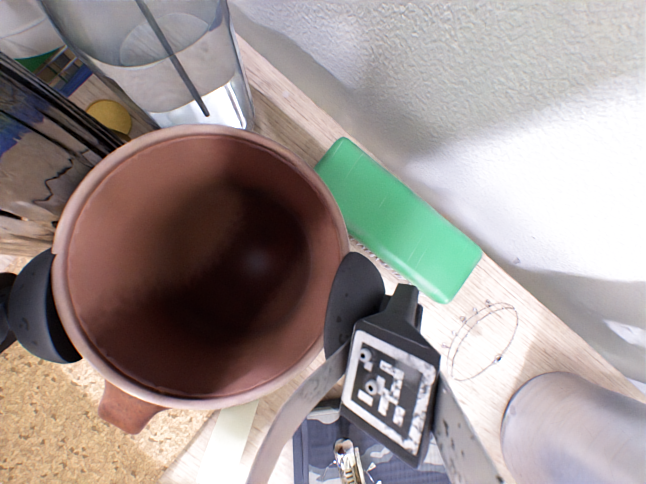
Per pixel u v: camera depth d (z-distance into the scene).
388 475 0.188
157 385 0.085
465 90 0.158
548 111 0.137
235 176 0.107
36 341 0.073
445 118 0.184
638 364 0.273
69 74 0.663
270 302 0.168
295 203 0.106
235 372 0.094
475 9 0.123
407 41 0.157
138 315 0.098
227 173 0.105
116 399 0.090
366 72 0.198
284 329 0.107
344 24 0.177
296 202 0.105
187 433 0.187
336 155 0.170
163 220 0.113
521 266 0.270
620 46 0.102
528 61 0.125
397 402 0.053
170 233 0.127
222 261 0.175
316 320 0.096
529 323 0.225
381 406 0.055
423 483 0.191
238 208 0.158
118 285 0.096
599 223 0.170
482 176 0.205
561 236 0.201
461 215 0.268
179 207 0.117
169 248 0.131
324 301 0.096
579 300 0.251
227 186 0.118
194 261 0.156
